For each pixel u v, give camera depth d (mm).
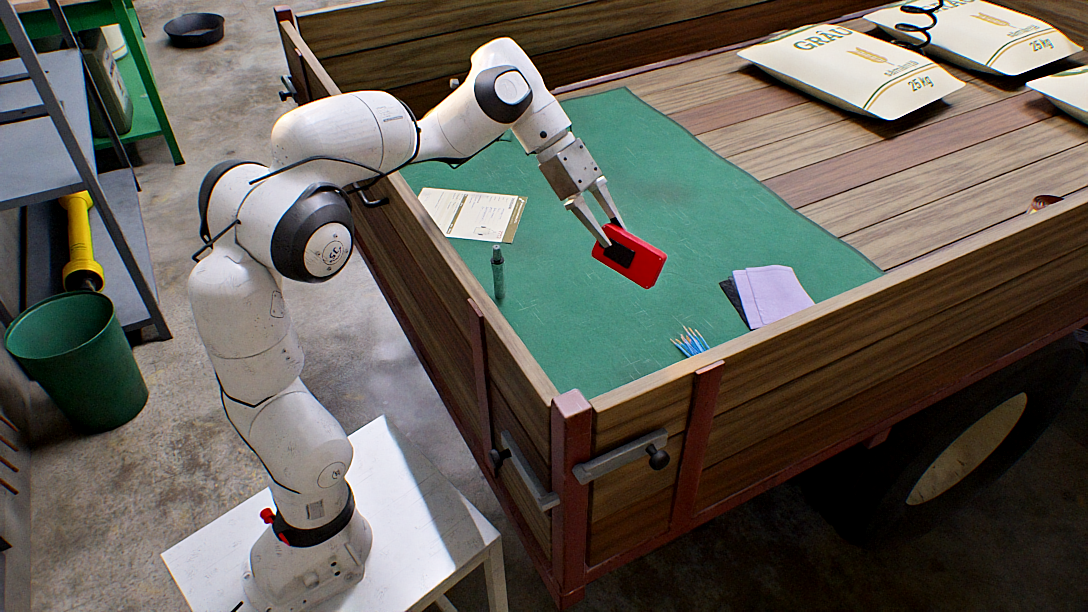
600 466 948
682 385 973
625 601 1987
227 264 864
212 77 4515
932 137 2214
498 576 1381
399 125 943
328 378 2618
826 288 1702
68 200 3124
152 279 2864
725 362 990
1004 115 2309
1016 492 2221
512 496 1266
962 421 1622
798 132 2251
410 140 966
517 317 1646
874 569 2044
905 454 1640
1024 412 1917
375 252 1728
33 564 2099
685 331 1603
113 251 3004
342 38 2032
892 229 1870
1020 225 1195
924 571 2037
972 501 2200
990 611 1950
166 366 2677
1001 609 1953
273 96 4306
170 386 2603
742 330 1602
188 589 1236
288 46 1907
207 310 860
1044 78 2318
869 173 2070
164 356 2716
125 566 2089
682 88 2489
